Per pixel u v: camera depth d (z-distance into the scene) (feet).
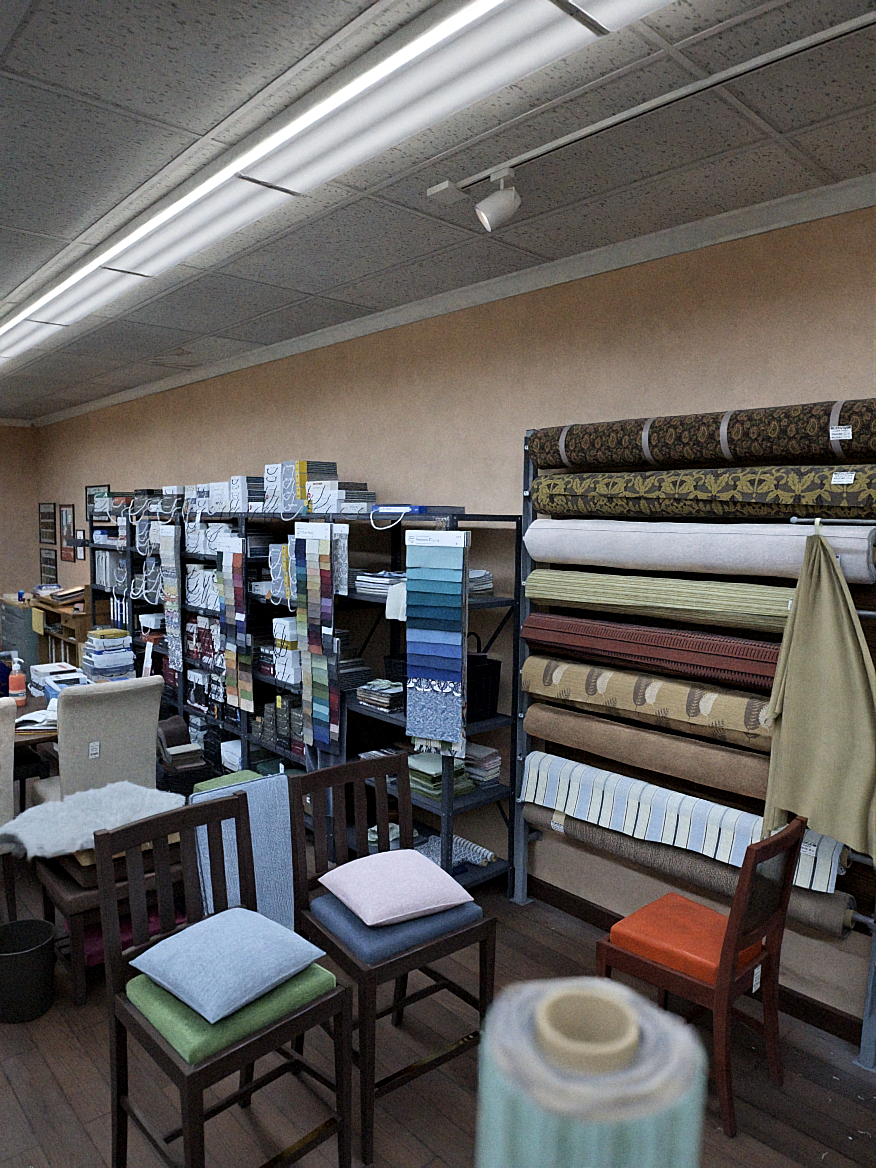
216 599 16.260
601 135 7.388
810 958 9.108
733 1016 8.476
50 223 9.753
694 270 9.792
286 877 10.804
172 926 6.884
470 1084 8.125
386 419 14.524
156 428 22.294
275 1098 7.863
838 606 7.654
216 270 11.762
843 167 7.862
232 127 7.309
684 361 9.975
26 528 31.322
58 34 5.769
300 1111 7.690
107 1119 7.478
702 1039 8.853
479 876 11.850
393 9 5.519
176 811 6.936
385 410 14.532
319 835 8.110
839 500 7.981
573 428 10.609
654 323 10.266
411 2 5.437
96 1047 8.545
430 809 11.469
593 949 10.807
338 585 12.645
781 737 8.144
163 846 6.854
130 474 23.916
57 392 23.730
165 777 15.447
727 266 9.462
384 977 6.945
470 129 7.328
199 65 6.244
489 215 8.022
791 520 7.990
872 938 8.231
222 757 16.518
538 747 12.165
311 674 13.232
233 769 16.168
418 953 7.177
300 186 8.076
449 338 13.169
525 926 11.428
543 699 12.041
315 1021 6.315
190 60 6.169
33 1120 7.409
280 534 17.510
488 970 7.782
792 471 8.434
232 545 14.872
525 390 11.989
